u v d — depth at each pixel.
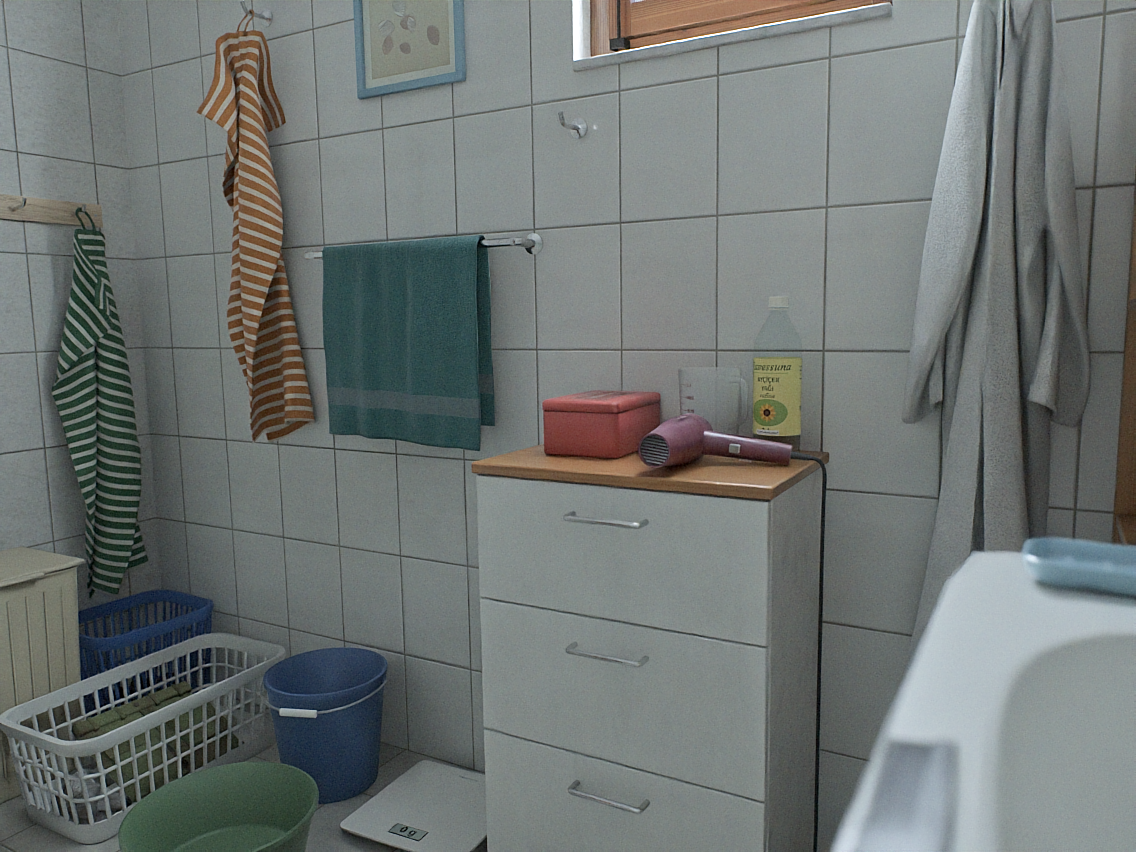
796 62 1.495
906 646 1.519
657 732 1.375
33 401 2.211
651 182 1.652
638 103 1.646
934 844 0.343
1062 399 1.310
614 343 1.731
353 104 1.987
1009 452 1.259
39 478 2.234
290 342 2.101
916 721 0.455
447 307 1.805
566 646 1.441
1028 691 0.521
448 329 1.811
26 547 2.156
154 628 2.202
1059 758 0.525
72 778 1.731
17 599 1.923
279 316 2.105
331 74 2.009
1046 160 1.214
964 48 1.275
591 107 1.695
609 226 1.706
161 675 2.240
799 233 1.526
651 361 1.695
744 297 1.589
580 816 1.468
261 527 2.312
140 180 2.389
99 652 2.120
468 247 1.758
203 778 1.809
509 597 1.487
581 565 1.408
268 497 2.285
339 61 1.993
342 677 2.110
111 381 2.268
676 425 1.381
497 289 1.853
